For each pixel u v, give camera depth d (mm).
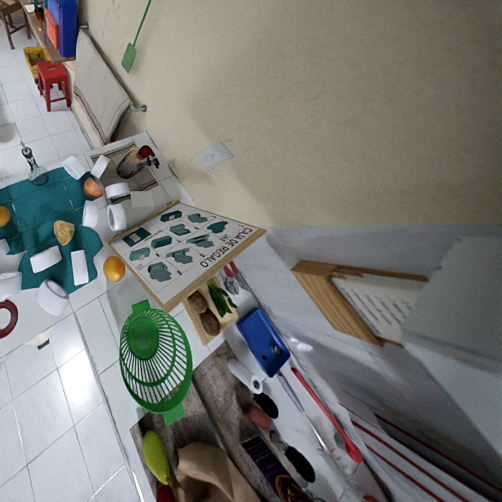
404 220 319
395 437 405
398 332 345
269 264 575
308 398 564
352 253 394
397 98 285
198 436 495
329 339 495
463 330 185
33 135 1846
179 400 450
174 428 494
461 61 237
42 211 679
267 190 503
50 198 703
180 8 544
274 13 373
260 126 465
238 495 453
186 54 578
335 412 551
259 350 594
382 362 412
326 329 493
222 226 542
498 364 158
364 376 452
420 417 388
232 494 416
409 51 264
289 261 517
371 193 341
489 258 233
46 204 692
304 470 440
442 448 370
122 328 531
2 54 2264
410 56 265
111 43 925
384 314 353
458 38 234
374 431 419
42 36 1320
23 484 959
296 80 378
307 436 527
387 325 354
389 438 398
